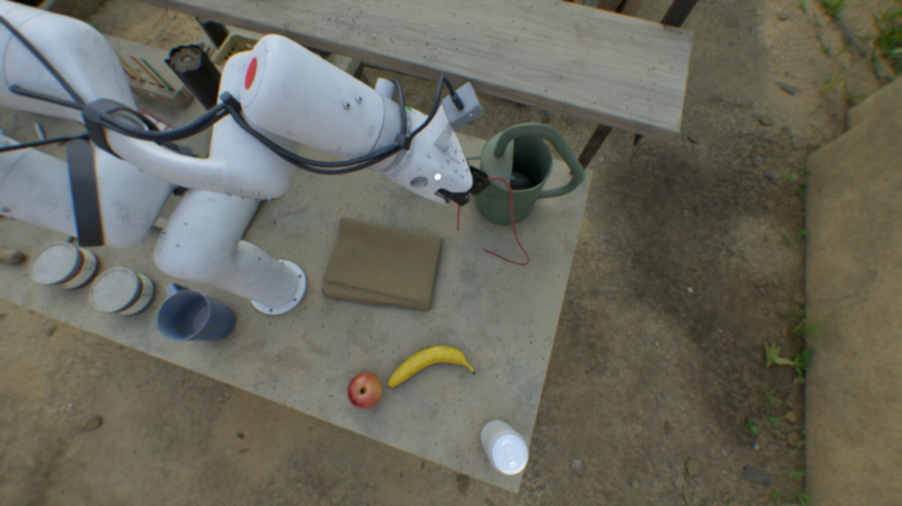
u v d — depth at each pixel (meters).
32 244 0.816
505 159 0.680
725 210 1.749
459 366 0.732
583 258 1.661
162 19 2.159
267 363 0.732
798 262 1.660
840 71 2.048
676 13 0.489
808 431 1.407
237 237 0.545
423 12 0.509
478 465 0.674
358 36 0.493
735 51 2.092
